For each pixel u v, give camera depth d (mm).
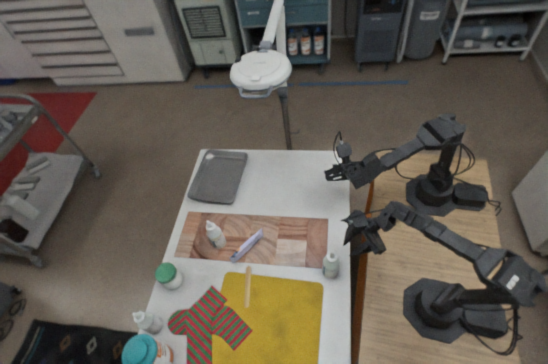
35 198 2323
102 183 2624
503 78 2751
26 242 2099
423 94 2759
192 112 3009
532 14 2818
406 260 1218
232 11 2883
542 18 2563
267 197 1360
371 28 2699
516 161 2245
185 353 1040
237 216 1322
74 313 2002
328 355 985
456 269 1175
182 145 2765
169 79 3305
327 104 2837
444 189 1261
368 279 1195
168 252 1266
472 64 2909
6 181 2784
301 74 3139
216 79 3270
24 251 2059
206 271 1198
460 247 795
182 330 1079
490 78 2771
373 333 1086
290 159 1467
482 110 2565
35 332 1955
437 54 3058
